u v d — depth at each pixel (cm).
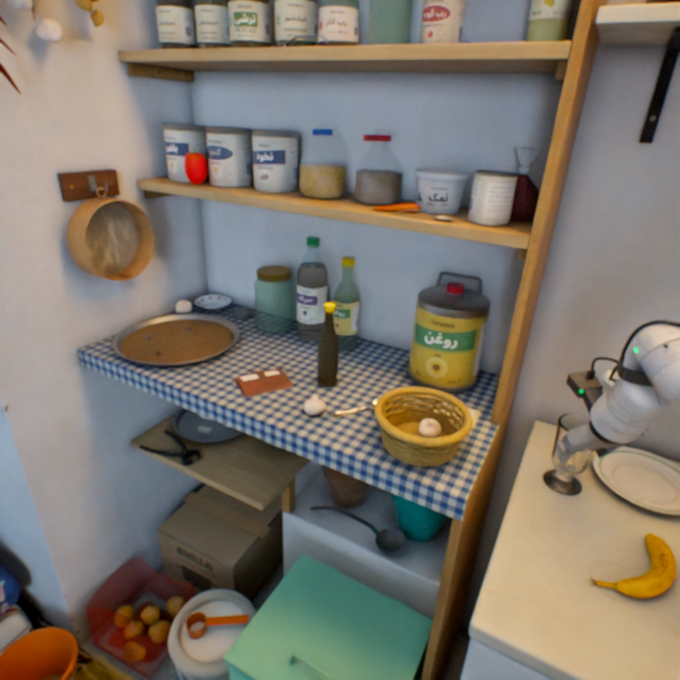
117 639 143.5
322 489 143.6
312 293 119.9
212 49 95.2
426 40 85.0
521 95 91.3
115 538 143.0
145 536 154.5
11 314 100.9
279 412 95.7
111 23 104.5
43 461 115.8
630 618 67.3
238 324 134.2
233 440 140.8
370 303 124.8
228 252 142.3
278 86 114.9
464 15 91.0
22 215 98.0
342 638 104.4
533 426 109.5
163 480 155.6
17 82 91.4
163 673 135.5
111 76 107.4
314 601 112.0
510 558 75.7
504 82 91.9
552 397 110.3
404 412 92.8
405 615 109.9
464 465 83.5
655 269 91.2
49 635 128.0
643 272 92.3
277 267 129.2
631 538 80.6
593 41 75.3
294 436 89.7
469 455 86.1
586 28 65.9
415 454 81.0
